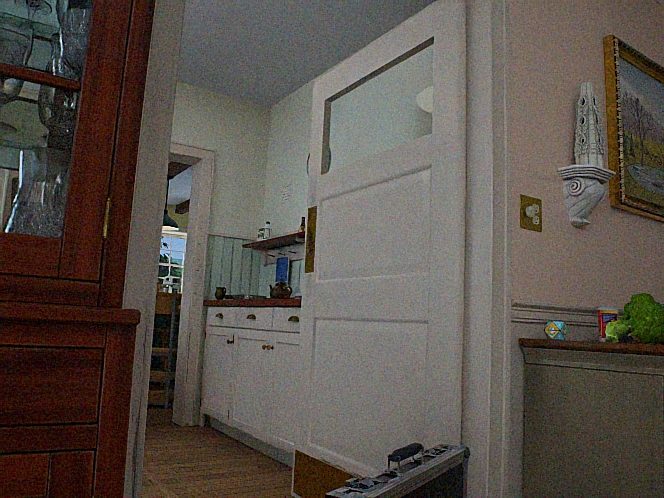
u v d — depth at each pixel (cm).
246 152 437.8
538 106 190.9
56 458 67.7
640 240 222.7
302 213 387.5
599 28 220.6
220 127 427.1
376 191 215.6
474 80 181.9
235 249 425.1
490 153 172.6
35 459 66.4
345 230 231.1
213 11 313.0
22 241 71.9
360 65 235.3
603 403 147.5
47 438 67.4
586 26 214.9
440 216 182.3
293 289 385.6
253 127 443.2
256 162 441.9
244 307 348.8
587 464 149.0
